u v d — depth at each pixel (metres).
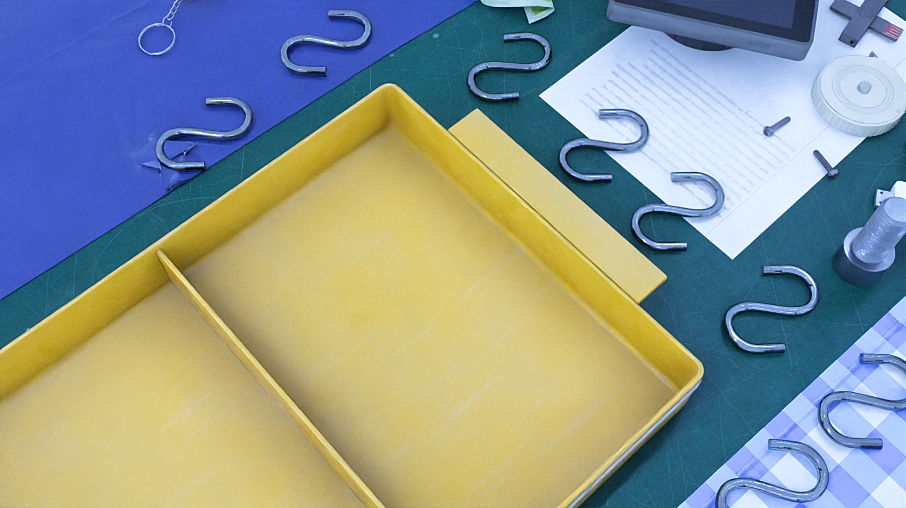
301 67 0.668
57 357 0.565
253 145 0.646
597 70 0.678
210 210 0.572
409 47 0.687
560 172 0.638
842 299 0.596
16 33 0.687
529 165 0.587
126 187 0.629
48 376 0.564
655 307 0.592
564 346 0.576
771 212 0.625
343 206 0.620
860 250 0.582
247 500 0.531
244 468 0.539
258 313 0.584
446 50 0.686
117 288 0.560
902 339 0.583
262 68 0.676
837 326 0.587
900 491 0.540
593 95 0.668
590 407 0.558
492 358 0.572
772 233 0.618
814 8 0.635
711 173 0.638
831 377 0.571
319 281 0.595
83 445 0.545
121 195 0.626
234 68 0.675
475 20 0.699
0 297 0.591
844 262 0.592
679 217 0.623
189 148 0.637
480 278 0.596
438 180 0.630
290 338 0.577
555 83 0.672
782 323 0.588
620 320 0.567
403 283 0.594
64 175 0.633
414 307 0.587
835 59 0.669
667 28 0.640
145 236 0.613
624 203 0.627
